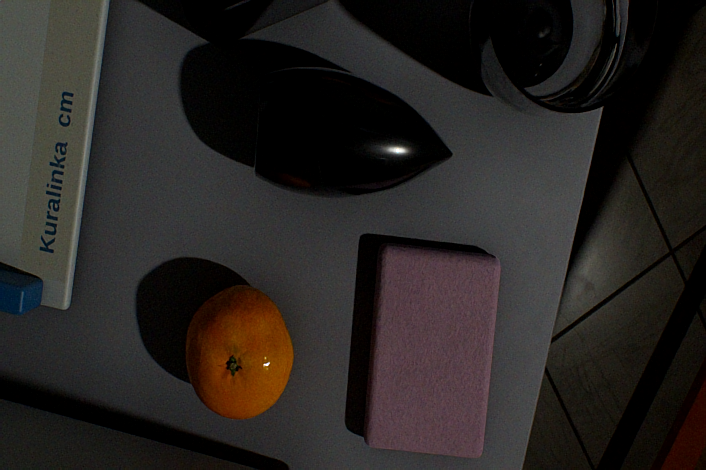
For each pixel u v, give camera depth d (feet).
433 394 1.364
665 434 4.385
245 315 1.246
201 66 1.347
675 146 4.218
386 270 1.339
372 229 1.384
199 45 1.343
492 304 1.351
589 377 4.341
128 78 1.346
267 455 1.422
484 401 1.370
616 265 4.278
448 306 1.348
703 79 4.184
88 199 1.366
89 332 1.390
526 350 1.413
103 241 1.374
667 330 4.323
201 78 1.349
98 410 1.406
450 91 1.362
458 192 1.381
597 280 4.284
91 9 1.291
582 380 4.342
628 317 4.310
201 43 1.343
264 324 1.257
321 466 1.427
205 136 1.360
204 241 1.379
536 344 1.413
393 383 1.360
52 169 1.317
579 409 4.358
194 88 1.351
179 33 1.340
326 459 1.425
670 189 4.242
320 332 1.401
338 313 1.398
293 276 1.389
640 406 4.365
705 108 4.201
